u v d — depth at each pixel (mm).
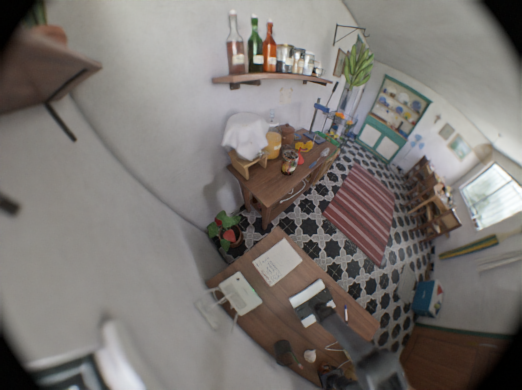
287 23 271
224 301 402
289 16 232
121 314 64
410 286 638
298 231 1333
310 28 324
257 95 594
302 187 1465
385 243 1113
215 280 461
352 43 525
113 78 119
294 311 376
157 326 106
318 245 1226
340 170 1897
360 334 233
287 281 461
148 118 318
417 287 571
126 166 351
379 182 1748
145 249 258
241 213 1472
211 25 180
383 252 1049
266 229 1358
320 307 317
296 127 1102
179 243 521
